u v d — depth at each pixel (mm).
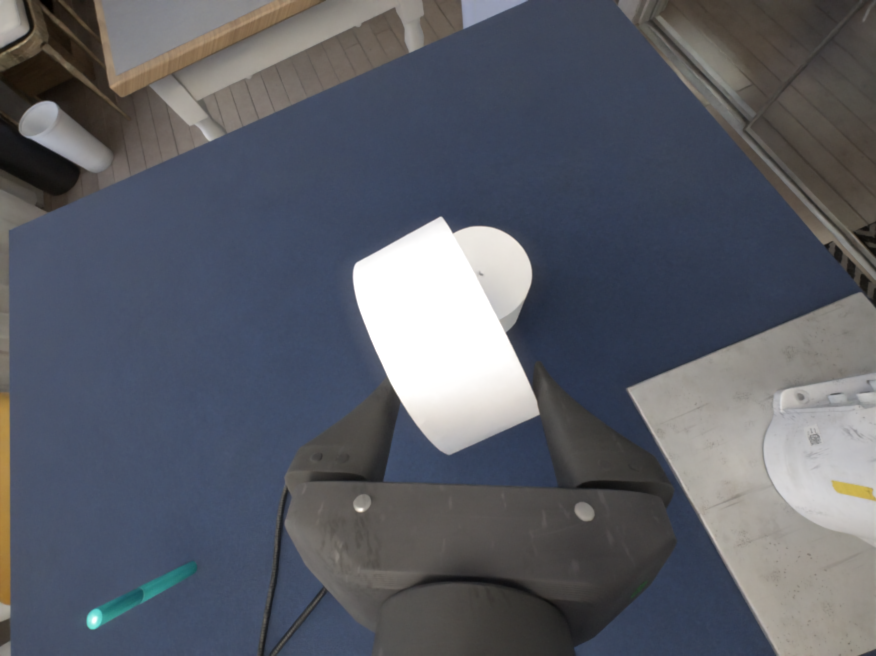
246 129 665
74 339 590
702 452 412
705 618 379
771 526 385
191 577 462
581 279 498
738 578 376
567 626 88
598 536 97
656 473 120
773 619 364
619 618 389
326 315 538
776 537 381
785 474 380
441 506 107
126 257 621
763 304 456
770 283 462
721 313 460
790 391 408
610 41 603
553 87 594
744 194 499
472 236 432
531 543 96
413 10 872
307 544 103
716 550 393
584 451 129
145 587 397
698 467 409
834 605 360
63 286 623
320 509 109
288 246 581
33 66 1785
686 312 466
